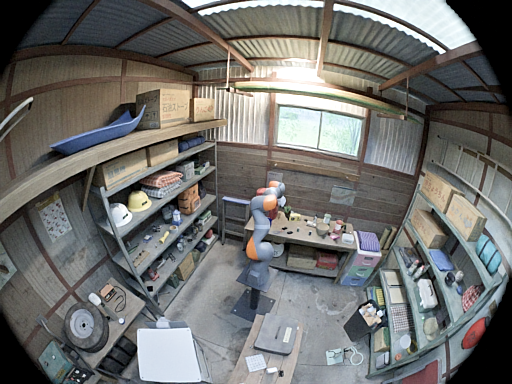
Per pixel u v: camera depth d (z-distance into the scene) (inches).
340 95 51.11
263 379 34.34
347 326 60.00
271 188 68.75
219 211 121.35
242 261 110.03
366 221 91.68
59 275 30.37
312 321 70.12
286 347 43.08
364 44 33.44
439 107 41.68
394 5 9.70
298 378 42.26
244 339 62.63
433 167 55.16
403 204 79.05
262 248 58.60
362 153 78.35
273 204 60.14
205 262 106.98
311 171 90.73
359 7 16.01
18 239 15.34
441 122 44.04
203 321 69.85
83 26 14.20
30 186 13.59
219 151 103.27
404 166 74.33
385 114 56.69
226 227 125.33
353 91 67.25
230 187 110.95
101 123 45.28
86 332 26.16
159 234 75.34
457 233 24.10
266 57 65.31
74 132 35.18
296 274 100.38
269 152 94.53
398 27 16.38
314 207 99.24
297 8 25.33
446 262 30.34
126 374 31.69
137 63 50.22
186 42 48.45
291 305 80.39
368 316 51.38
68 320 24.96
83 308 33.09
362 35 28.65
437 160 51.36
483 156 17.02
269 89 58.66
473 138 22.23
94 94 37.87
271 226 92.95
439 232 37.35
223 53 63.64
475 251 14.77
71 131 33.87
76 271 38.73
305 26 33.69
